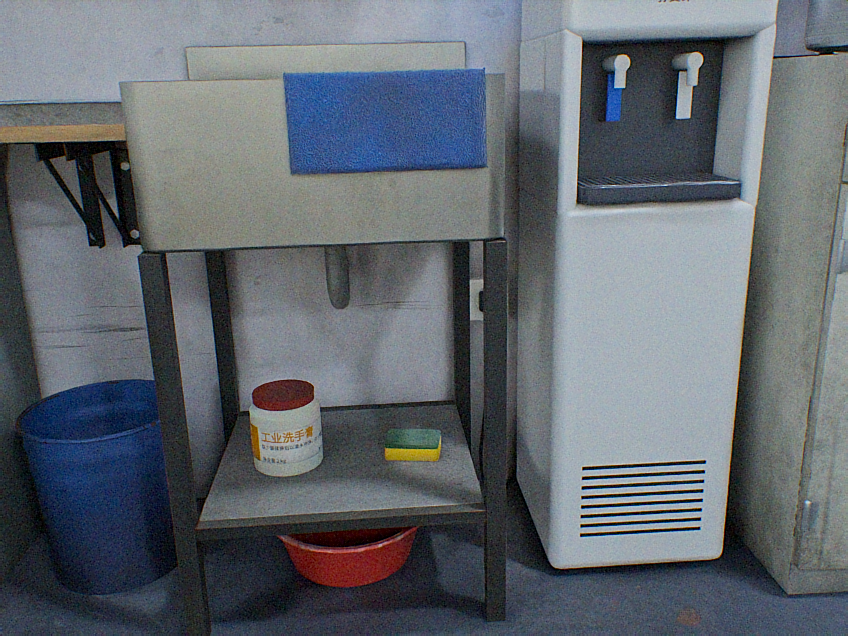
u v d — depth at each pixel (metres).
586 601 1.299
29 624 1.285
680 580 1.348
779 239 1.268
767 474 1.343
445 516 1.196
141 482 1.317
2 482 1.371
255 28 1.400
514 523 1.530
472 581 1.357
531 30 1.306
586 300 1.215
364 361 1.598
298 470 1.322
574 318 1.222
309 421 1.315
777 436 1.303
